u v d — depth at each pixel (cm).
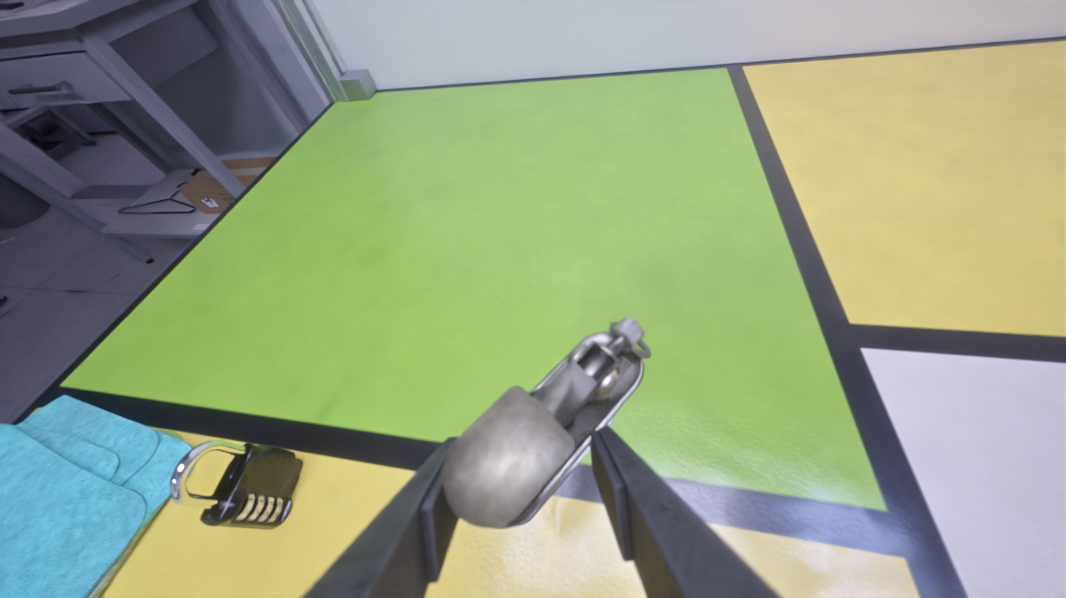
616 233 34.5
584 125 47.0
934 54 45.6
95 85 91.7
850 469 20.7
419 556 6.1
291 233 41.6
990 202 30.7
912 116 38.9
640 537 5.6
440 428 25.4
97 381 32.2
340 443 25.7
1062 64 40.7
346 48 58.6
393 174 46.2
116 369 32.8
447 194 42.0
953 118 37.8
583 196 38.4
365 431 26.0
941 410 21.9
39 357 140.5
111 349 34.3
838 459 21.1
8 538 22.7
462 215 39.3
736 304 28.1
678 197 36.3
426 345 29.7
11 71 92.4
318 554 21.8
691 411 23.8
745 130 41.6
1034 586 17.1
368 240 38.9
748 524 19.8
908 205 31.7
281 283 36.7
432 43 55.8
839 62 47.7
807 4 45.1
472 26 53.0
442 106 56.1
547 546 20.4
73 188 217.3
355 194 44.6
